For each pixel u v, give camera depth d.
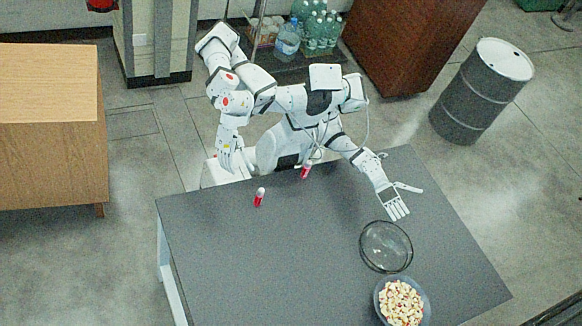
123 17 2.577
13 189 2.025
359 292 1.715
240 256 1.678
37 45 1.967
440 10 2.965
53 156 1.915
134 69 2.913
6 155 1.835
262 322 1.549
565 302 1.788
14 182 1.987
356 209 1.952
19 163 1.895
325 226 1.857
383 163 2.162
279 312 1.587
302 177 1.971
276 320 1.566
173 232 1.666
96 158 1.999
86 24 3.090
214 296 1.561
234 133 1.471
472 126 3.389
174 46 2.905
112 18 3.018
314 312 1.620
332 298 1.671
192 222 1.711
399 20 3.258
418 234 1.957
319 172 2.024
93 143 1.914
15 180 1.978
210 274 1.605
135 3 2.533
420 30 3.090
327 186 1.988
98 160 2.014
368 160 1.898
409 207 2.037
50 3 2.857
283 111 1.671
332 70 1.615
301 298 1.640
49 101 1.802
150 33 2.743
